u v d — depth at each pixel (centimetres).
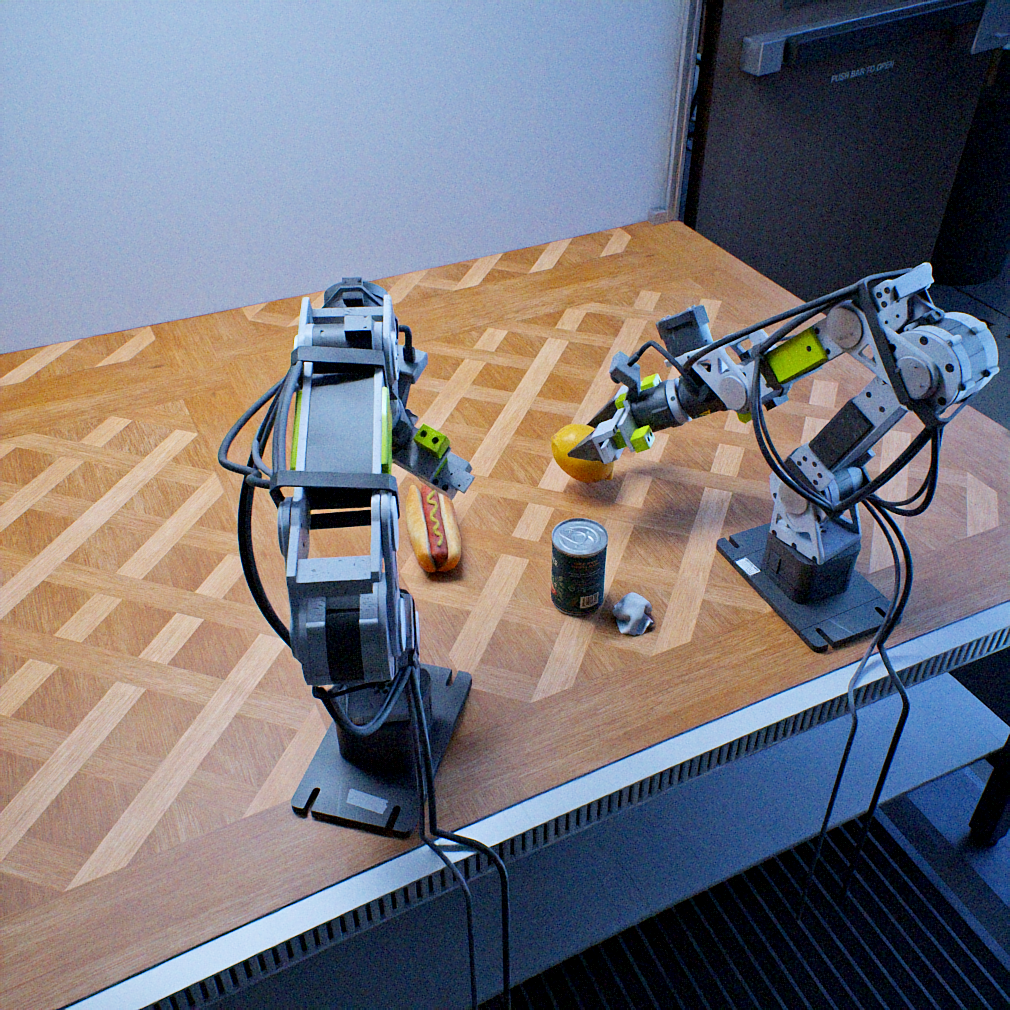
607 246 204.4
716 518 136.5
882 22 210.0
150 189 166.5
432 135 182.3
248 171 171.6
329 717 110.2
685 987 158.3
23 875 96.6
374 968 137.1
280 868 96.4
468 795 102.3
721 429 153.1
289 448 149.9
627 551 131.3
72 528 135.8
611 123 197.1
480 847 97.4
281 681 114.4
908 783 159.4
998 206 323.2
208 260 177.1
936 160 253.9
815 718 113.6
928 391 96.7
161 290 176.5
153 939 91.5
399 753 101.5
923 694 173.3
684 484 142.4
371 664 73.7
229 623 121.6
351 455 76.1
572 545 117.3
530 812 101.1
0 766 106.2
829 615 120.5
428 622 121.4
